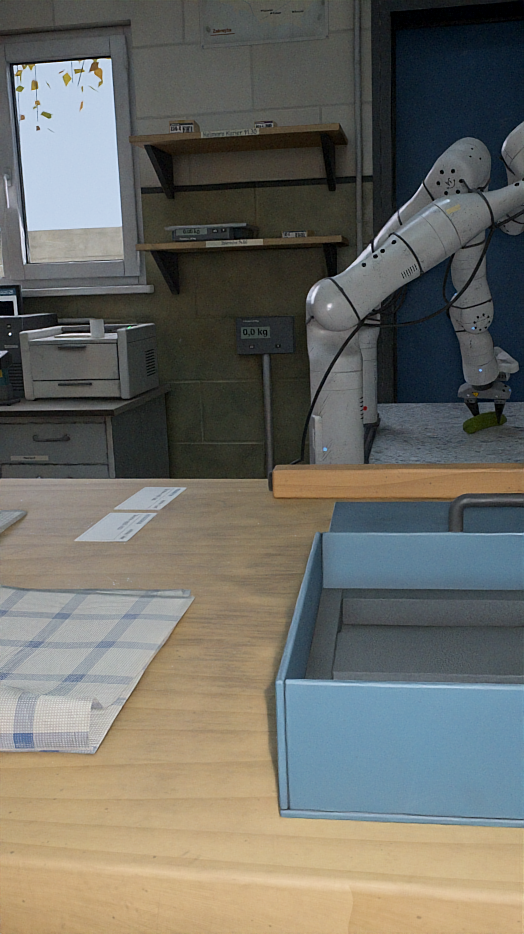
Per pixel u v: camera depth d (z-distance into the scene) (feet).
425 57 11.187
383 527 2.580
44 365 10.344
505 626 1.873
